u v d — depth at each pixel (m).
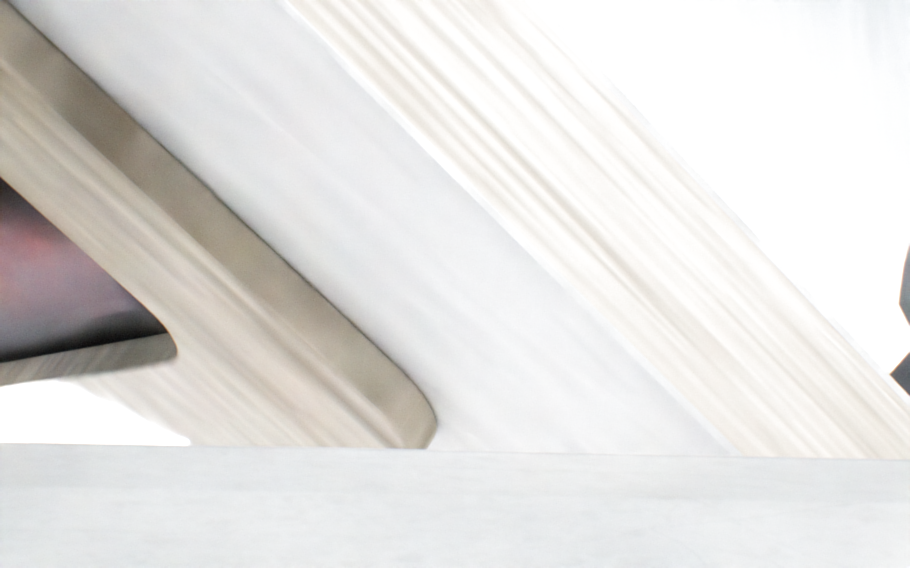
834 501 0.076
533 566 0.072
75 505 0.074
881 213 0.202
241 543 0.072
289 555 0.072
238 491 0.075
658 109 0.221
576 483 0.077
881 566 0.073
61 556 0.071
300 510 0.074
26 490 0.075
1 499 0.074
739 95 0.211
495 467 0.079
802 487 0.078
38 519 0.073
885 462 0.081
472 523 0.074
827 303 0.211
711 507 0.076
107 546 0.072
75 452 0.079
